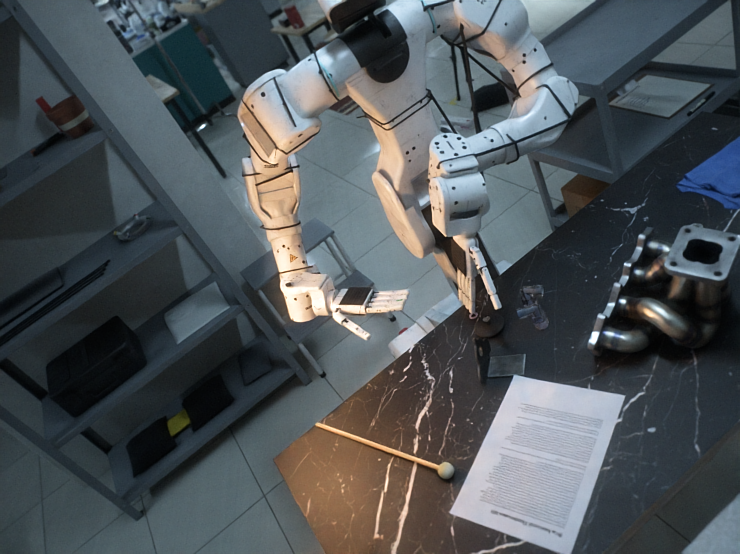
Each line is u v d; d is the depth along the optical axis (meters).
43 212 2.293
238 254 2.741
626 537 0.907
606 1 2.241
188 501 2.460
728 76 2.152
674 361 1.068
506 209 3.005
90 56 2.183
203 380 2.809
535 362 1.193
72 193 2.318
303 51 6.666
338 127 4.671
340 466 1.207
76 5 2.107
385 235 3.288
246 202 4.367
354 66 1.187
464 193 1.184
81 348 2.366
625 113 2.256
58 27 2.105
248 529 2.232
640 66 1.827
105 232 2.428
